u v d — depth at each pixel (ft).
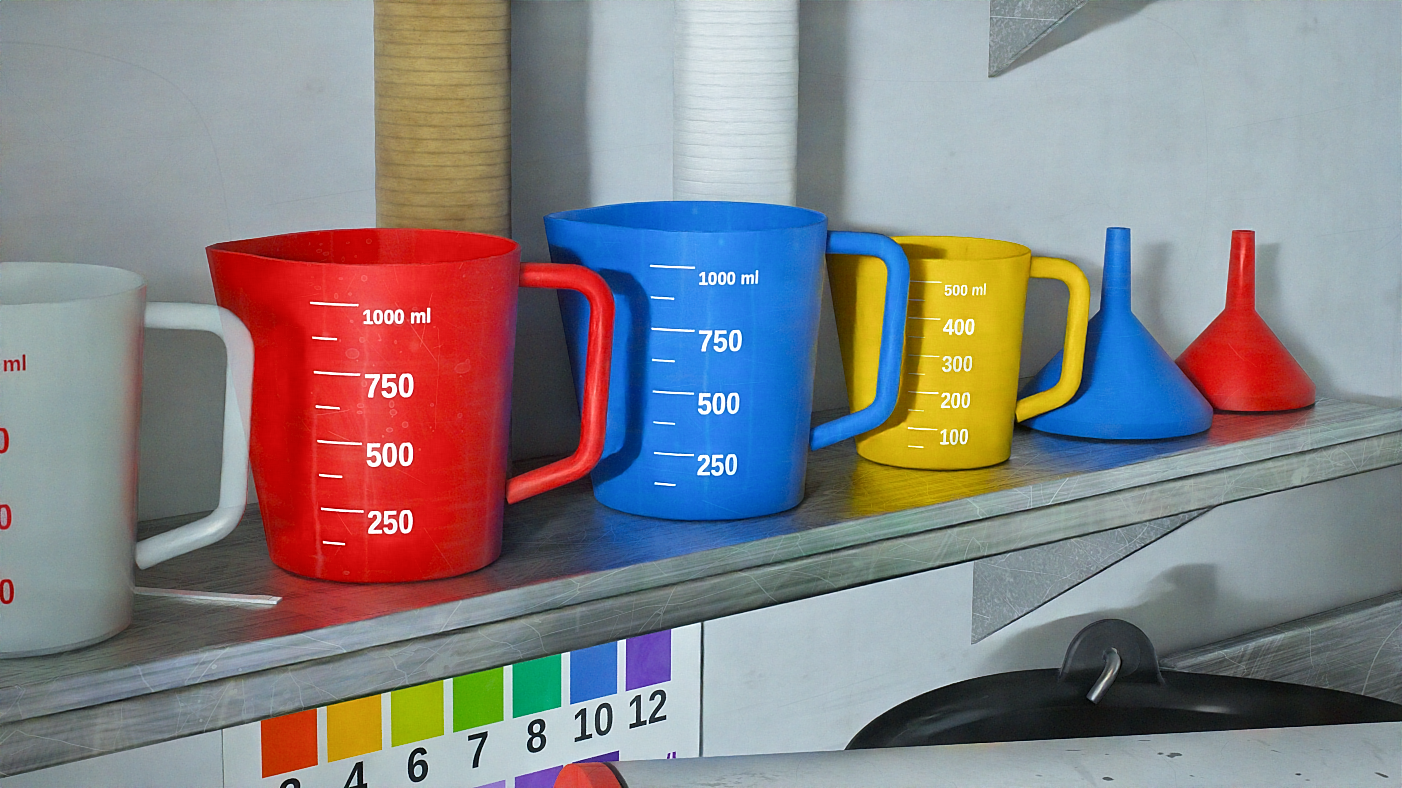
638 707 4.724
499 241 3.832
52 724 3.069
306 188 4.134
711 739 4.878
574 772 0.986
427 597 3.593
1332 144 5.857
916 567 3.991
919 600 5.191
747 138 4.328
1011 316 4.396
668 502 4.032
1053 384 4.744
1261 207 5.722
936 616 5.230
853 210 4.918
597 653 4.642
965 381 4.373
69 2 3.824
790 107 4.367
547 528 3.985
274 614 3.500
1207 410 4.752
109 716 3.117
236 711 3.233
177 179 3.982
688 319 3.956
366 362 3.573
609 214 4.228
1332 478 4.663
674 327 3.963
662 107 4.581
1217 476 4.443
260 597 3.562
